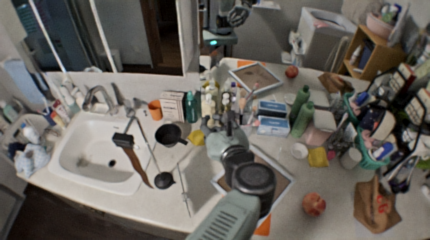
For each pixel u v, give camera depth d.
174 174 0.817
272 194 0.281
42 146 0.911
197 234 0.220
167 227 0.689
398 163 0.664
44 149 0.835
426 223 0.571
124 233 1.335
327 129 0.771
